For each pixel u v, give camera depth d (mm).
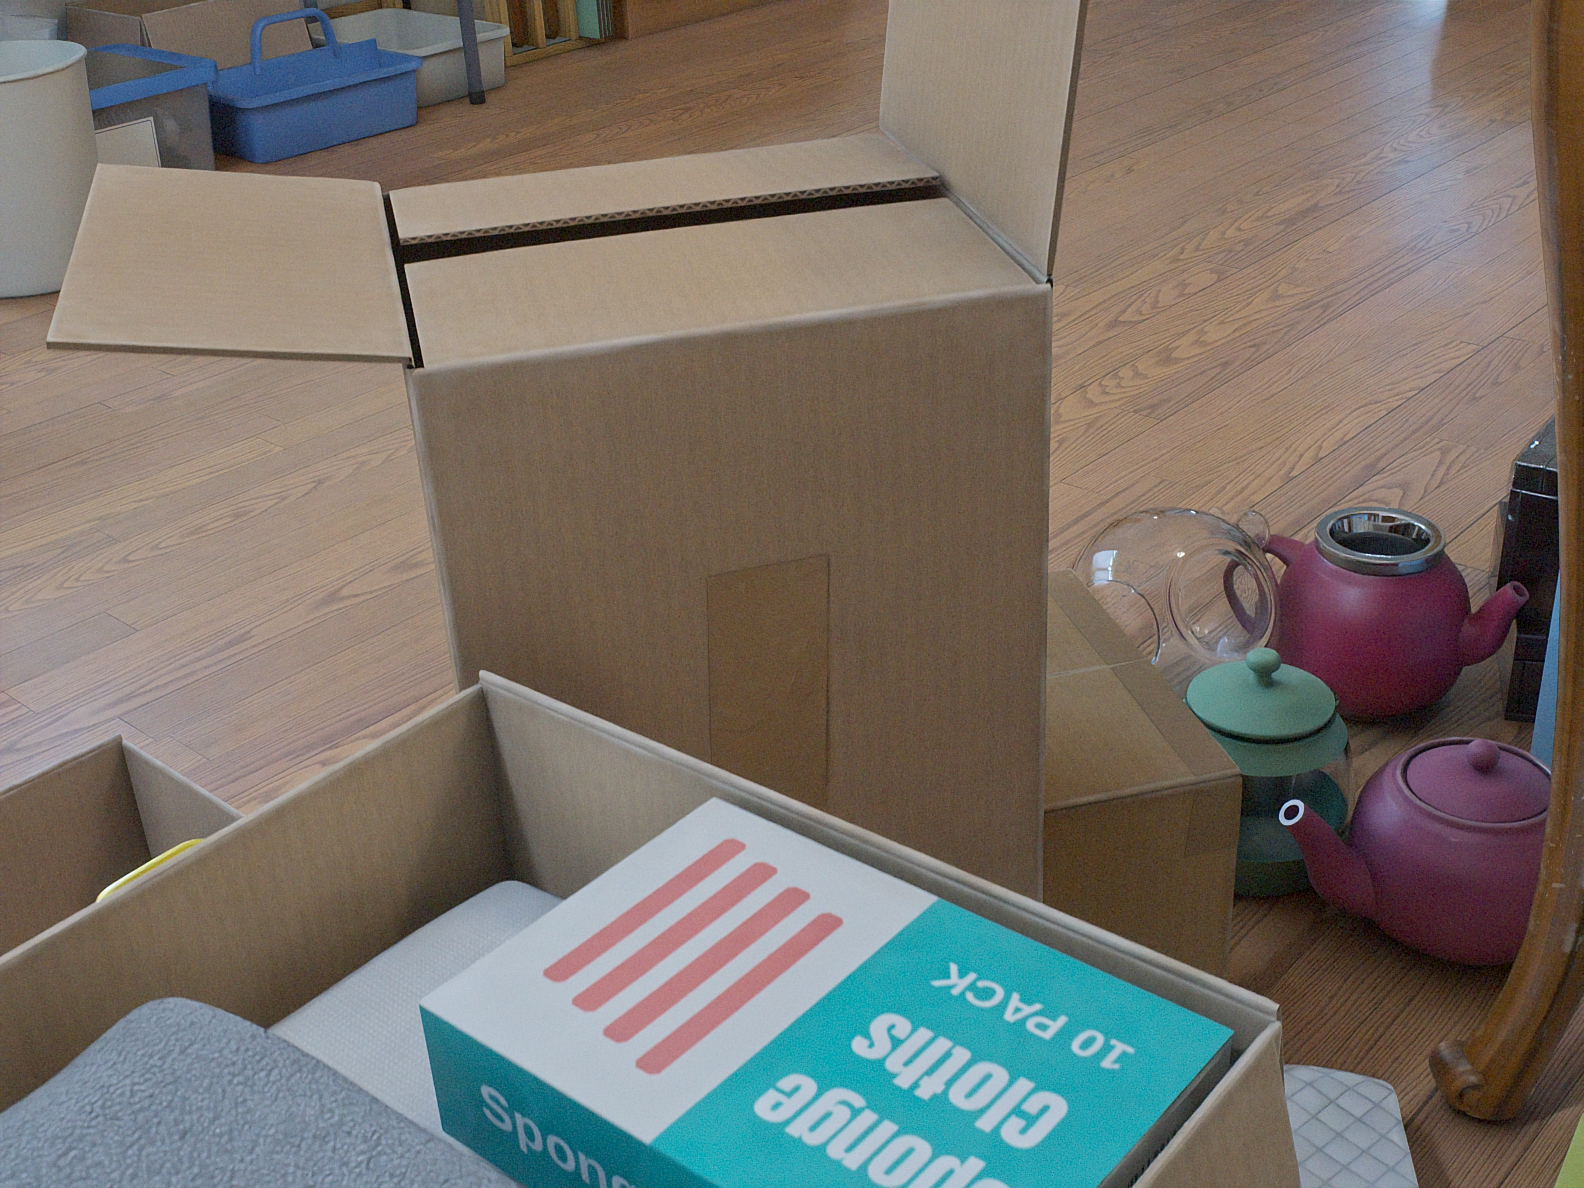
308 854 639
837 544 726
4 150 2296
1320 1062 1065
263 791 1363
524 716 675
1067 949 545
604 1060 505
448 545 685
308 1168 480
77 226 2395
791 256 731
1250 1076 494
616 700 733
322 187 818
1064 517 1695
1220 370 1987
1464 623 1336
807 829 599
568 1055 507
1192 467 1776
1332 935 1162
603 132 2998
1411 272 2229
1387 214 2429
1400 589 1315
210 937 615
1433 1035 1080
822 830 594
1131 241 2382
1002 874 823
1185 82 3103
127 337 628
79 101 2356
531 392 665
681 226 882
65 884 1158
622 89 3254
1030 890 832
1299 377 1959
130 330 635
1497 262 2245
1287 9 3570
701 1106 488
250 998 636
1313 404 1895
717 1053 505
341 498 1807
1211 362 2008
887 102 869
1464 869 1077
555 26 3544
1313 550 1365
